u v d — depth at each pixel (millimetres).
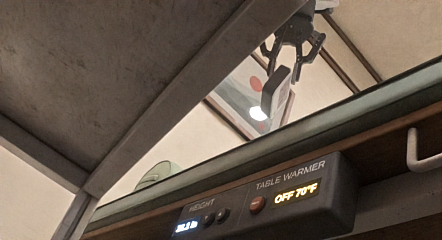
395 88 516
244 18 433
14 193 1126
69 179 786
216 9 482
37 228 1137
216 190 696
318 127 584
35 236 1126
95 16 539
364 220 550
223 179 698
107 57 584
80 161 796
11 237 1080
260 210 567
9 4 566
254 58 2017
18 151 766
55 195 1205
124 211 893
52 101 692
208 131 1691
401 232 622
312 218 501
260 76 2009
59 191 1218
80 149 767
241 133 1793
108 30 549
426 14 2462
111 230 904
